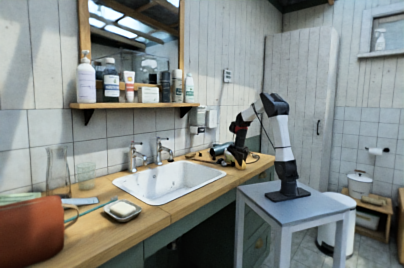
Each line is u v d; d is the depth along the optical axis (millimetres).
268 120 2322
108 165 1053
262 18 2219
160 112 1281
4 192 762
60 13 849
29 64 787
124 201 753
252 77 2145
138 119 1166
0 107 738
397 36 2059
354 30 2175
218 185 953
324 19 2342
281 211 761
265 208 780
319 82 1970
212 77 1643
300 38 2052
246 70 2040
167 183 1207
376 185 2141
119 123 1082
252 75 2141
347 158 2287
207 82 1601
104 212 706
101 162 1024
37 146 827
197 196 840
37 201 515
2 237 444
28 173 809
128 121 1121
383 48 1997
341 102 2289
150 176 1121
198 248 1412
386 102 2050
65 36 868
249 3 1988
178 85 1240
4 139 751
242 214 971
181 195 837
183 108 1387
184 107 1380
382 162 2098
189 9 1397
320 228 1778
